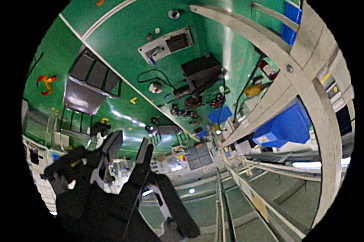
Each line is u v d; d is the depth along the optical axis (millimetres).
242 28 144
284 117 254
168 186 68
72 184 1716
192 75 539
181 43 400
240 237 882
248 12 293
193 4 244
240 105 1622
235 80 920
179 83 742
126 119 2283
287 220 85
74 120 1396
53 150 650
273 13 174
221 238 308
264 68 708
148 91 702
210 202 3405
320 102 56
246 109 1526
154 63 386
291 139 226
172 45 397
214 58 540
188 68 554
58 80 562
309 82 67
